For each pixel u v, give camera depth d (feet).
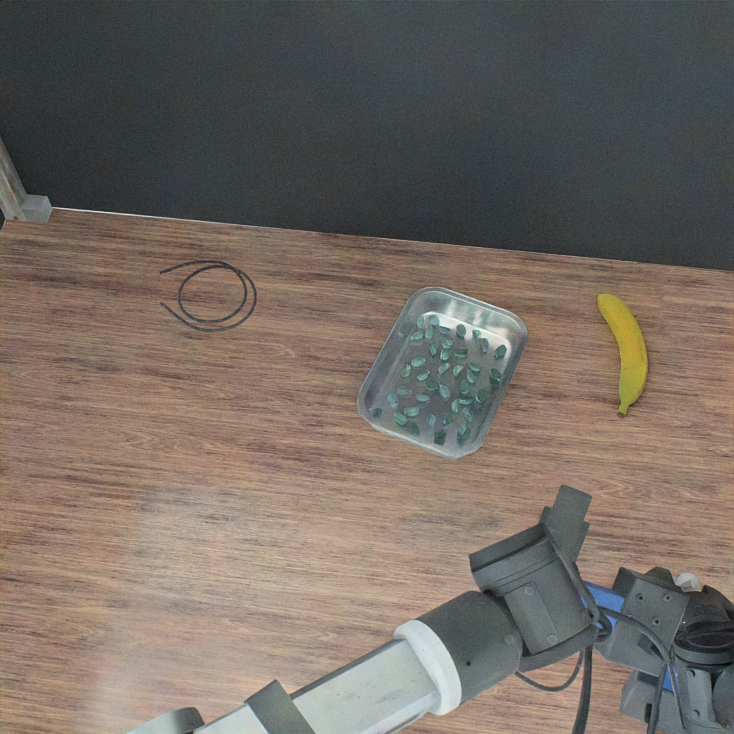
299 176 3.887
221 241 4.166
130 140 3.833
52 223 4.231
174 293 4.021
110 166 3.986
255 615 3.291
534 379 3.777
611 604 2.263
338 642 3.239
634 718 2.794
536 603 1.889
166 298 4.007
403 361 3.826
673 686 2.451
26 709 3.134
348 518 3.476
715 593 3.005
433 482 3.547
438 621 1.842
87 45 3.431
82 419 3.706
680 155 3.514
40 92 3.666
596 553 3.394
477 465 3.582
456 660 1.789
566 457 3.595
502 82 3.329
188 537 3.445
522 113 3.440
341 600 3.315
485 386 3.760
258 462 3.600
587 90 3.310
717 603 2.719
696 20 3.009
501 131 3.529
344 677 1.765
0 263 4.117
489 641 1.827
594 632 1.936
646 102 3.321
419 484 3.544
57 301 4.006
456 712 3.113
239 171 3.909
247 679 3.178
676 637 2.418
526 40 3.163
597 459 3.589
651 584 2.241
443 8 3.097
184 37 3.342
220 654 3.222
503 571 1.927
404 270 4.070
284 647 3.232
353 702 1.738
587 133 3.482
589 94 3.324
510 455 3.602
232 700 3.142
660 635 2.252
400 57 3.294
